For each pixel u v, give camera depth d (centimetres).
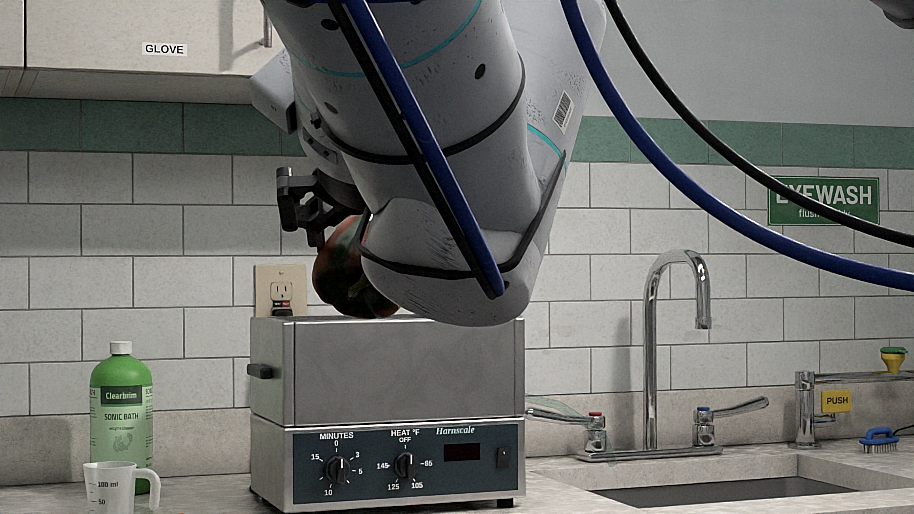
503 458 183.6
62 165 209.2
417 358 180.1
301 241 221.6
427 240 73.9
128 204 212.6
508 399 184.4
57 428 207.6
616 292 240.2
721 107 248.2
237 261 218.1
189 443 214.2
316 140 93.0
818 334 254.0
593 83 239.8
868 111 258.9
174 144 214.9
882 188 259.0
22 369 207.0
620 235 240.6
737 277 248.4
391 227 74.4
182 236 215.3
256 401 188.7
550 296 236.0
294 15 60.6
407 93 50.7
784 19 252.8
